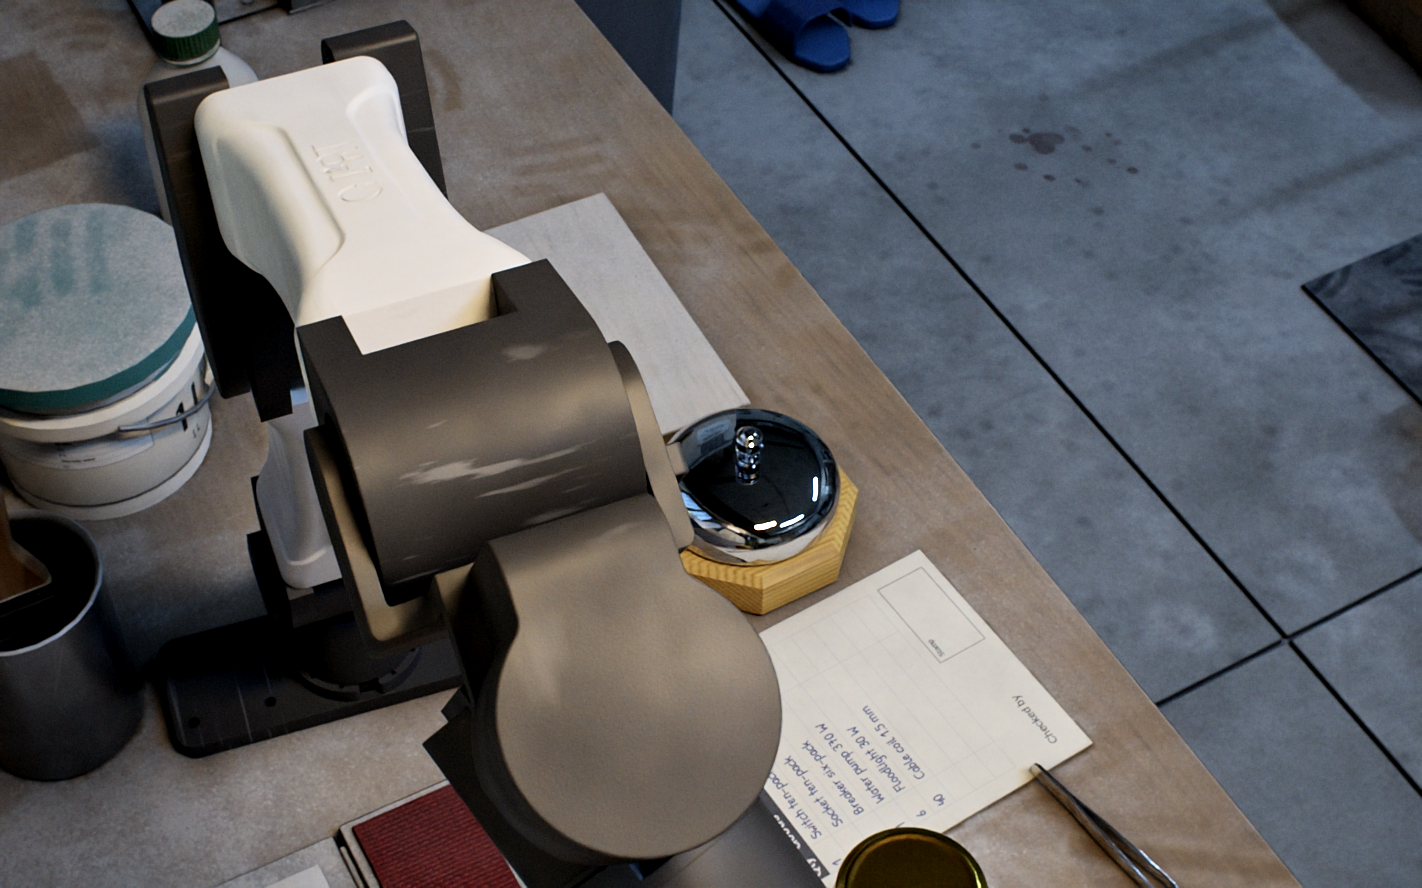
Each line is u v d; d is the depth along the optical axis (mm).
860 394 1195
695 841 399
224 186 646
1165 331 2451
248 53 1404
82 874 981
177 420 1091
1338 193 2621
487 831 480
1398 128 2711
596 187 1312
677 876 460
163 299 1076
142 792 1013
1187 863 991
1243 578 2205
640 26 2463
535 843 434
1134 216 2586
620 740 400
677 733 402
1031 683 1059
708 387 1177
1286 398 2381
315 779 1019
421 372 480
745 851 468
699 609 408
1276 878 985
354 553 472
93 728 999
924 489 1148
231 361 699
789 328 1230
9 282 1084
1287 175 2643
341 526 473
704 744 403
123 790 1013
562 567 405
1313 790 2027
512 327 493
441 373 479
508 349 485
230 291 705
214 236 675
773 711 407
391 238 544
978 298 2485
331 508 477
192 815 1004
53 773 1010
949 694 1054
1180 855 994
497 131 1349
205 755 1026
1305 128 2707
